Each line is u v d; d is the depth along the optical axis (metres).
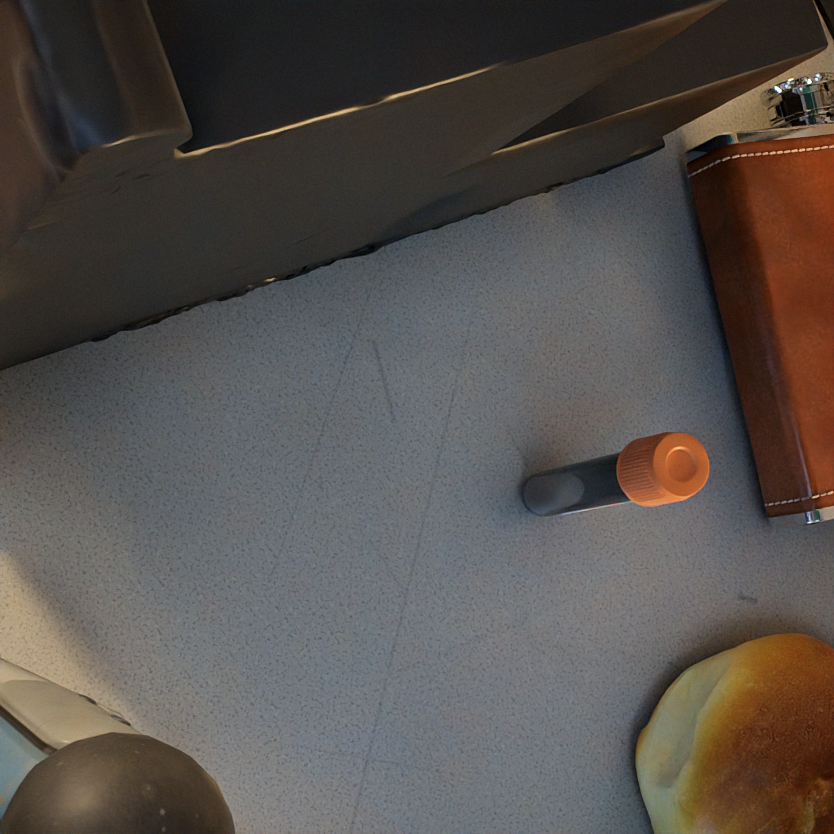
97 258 0.279
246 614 0.429
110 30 0.195
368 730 0.437
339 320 0.450
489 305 0.468
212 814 0.129
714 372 0.493
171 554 0.423
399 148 0.282
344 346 0.449
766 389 0.472
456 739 0.446
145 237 0.275
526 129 0.321
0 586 0.406
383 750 0.438
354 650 0.438
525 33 0.239
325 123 0.231
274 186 0.272
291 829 0.425
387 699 0.440
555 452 0.469
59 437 0.417
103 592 0.416
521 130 0.319
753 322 0.472
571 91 0.291
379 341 0.454
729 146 0.472
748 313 0.474
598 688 0.464
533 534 0.463
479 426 0.461
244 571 0.430
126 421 0.424
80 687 0.410
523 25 0.239
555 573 0.464
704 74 0.366
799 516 0.469
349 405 0.448
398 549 0.447
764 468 0.479
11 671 0.175
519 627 0.457
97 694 0.412
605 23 0.244
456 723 0.446
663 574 0.477
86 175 0.205
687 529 0.482
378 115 0.241
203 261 0.340
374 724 0.438
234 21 0.222
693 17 0.259
